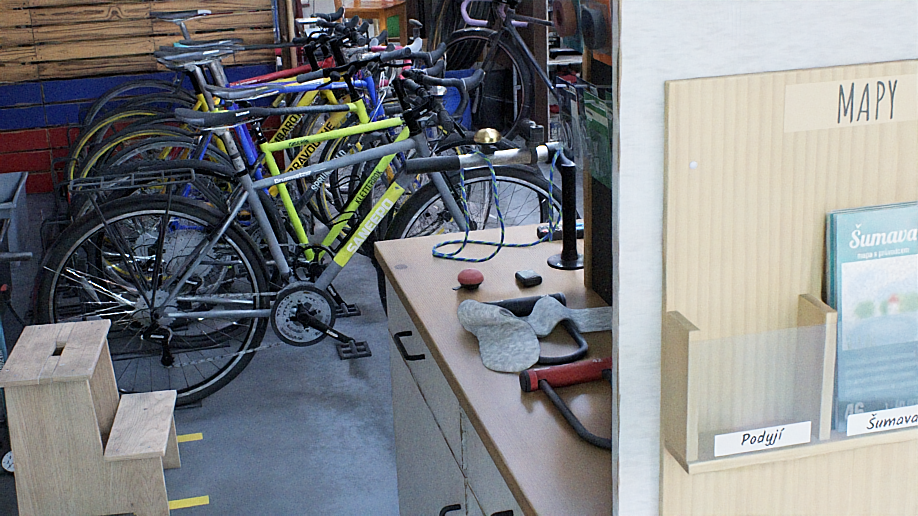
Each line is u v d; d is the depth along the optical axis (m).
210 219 3.747
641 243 1.176
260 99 6.629
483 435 1.771
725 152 1.153
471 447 1.935
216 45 4.815
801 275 1.213
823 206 1.195
